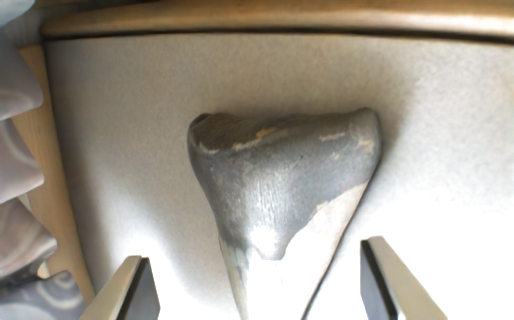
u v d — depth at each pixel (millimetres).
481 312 135
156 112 207
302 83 155
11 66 184
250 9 159
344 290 169
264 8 156
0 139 206
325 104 152
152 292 115
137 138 222
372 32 139
